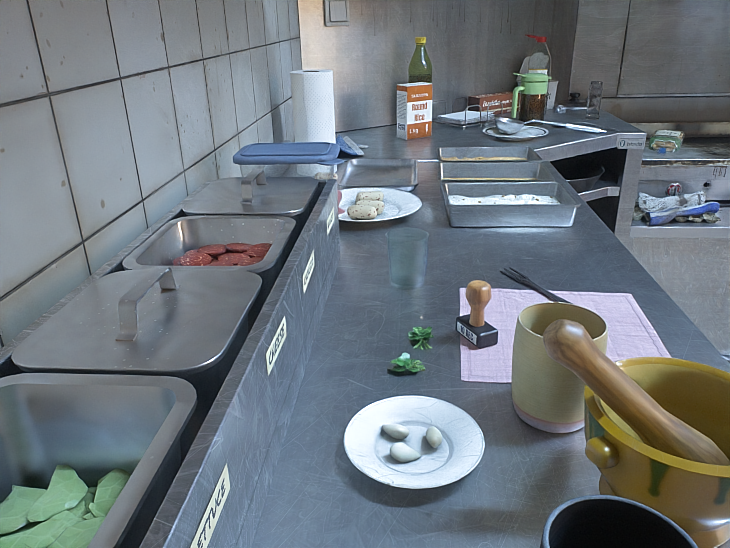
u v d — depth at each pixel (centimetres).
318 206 78.8
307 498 48.7
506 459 52.4
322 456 53.3
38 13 54.7
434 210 118.1
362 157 162.8
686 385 48.9
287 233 67.9
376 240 103.4
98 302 51.9
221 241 74.3
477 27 214.0
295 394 60.4
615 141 186.6
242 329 54.2
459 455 51.5
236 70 115.8
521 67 227.1
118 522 29.5
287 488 49.8
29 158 53.6
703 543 42.8
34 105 54.3
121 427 41.7
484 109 219.1
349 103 196.1
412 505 47.8
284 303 54.8
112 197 68.5
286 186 85.4
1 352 45.9
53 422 42.0
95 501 39.4
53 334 46.8
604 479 48.3
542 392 53.3
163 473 37.2
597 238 101.8
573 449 53.4
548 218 106.4
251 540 44.1
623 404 42.3
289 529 45.8
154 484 35.8
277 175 141.9
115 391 40.7
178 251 72.2
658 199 203.8
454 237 103.8
